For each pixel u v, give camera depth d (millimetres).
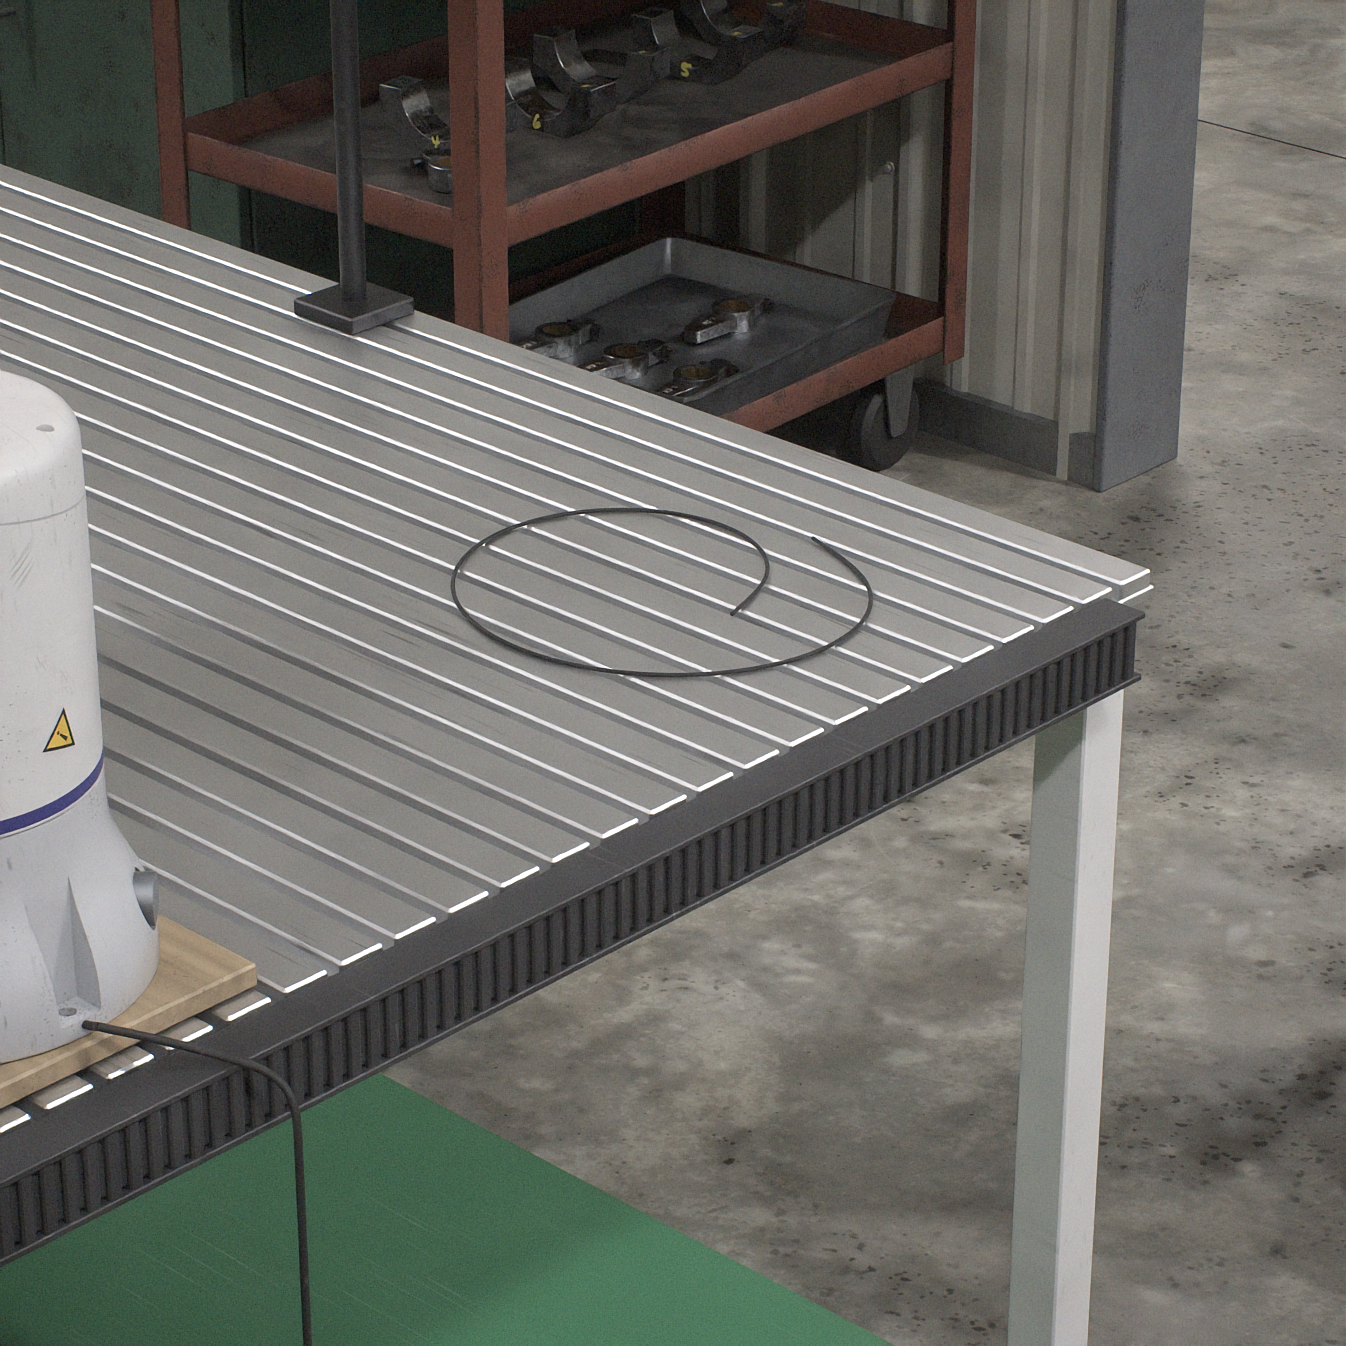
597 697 2225
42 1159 1806
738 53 4478
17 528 1770
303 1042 1915
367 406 2627
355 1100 3048
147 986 1912
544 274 4810
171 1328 2780
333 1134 3005
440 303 4836
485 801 2113
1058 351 4698
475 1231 2888
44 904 1851
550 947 2027
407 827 2087
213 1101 1877
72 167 4747
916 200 4763
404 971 1958
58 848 1848
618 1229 2890
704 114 4417
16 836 1827
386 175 4231
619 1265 2848
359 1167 2964
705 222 5032
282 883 2036
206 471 2526
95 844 1876
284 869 2046
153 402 2622
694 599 2354
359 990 1941
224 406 2616
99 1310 2799
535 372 2670
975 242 4734
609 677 2260
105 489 2492
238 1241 2877
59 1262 2853
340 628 2307
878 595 2351
